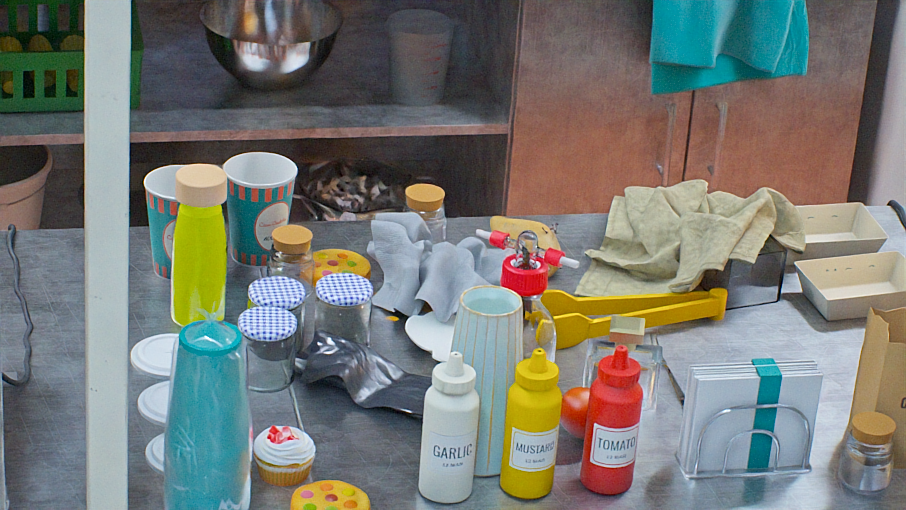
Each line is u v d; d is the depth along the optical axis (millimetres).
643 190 3353
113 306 2510
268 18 4735
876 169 4744
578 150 4582
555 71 4496
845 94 4627
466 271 3105
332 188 4937
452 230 3325
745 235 3183
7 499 2639
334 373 2921
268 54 4517
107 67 2384
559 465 2850
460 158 4998
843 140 4674
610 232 3256
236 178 3207
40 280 3137
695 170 4648
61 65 4442
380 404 2913
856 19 4555
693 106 4582
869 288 3260
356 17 4943
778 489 2835
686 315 3134
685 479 2842
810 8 4527
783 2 4397
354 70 4725
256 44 4499
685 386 3018
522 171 4582
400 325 3100
